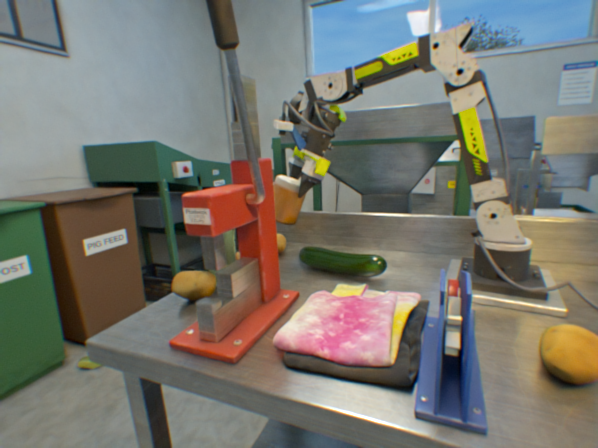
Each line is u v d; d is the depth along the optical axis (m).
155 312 0.605
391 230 0.884
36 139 2.039
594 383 0.383
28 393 1.562
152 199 2.180
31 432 1.337
